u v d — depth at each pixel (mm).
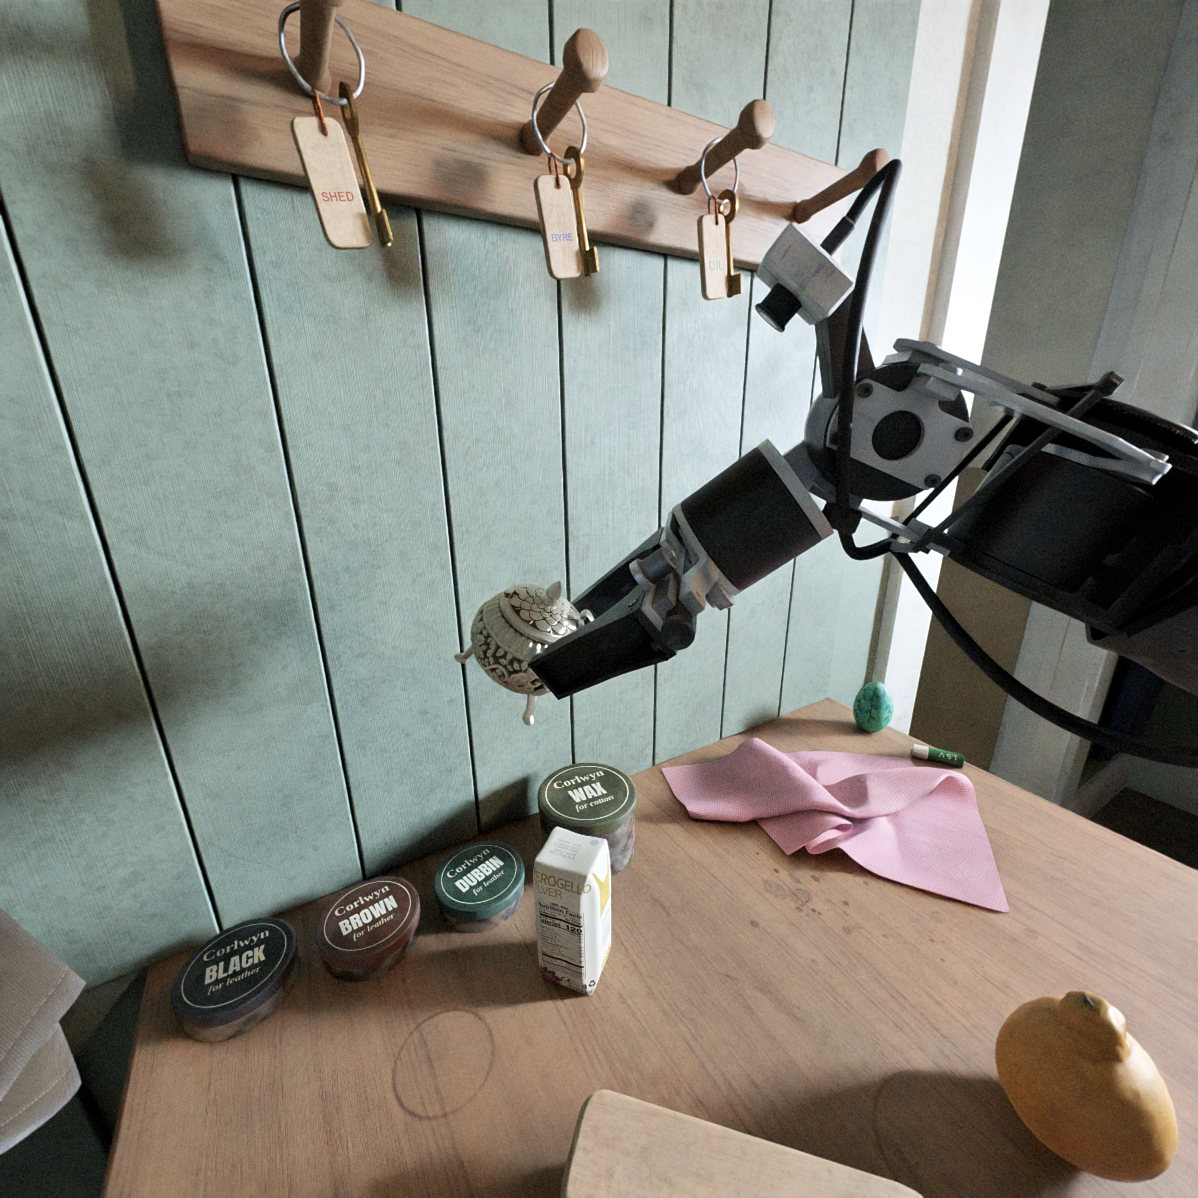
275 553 353
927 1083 307
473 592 431
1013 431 244
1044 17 596
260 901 408
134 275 286
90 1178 396
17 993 248
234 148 280
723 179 430
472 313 377
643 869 457
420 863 467
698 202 424
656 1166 245
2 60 246
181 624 337
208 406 316
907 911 415
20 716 308
